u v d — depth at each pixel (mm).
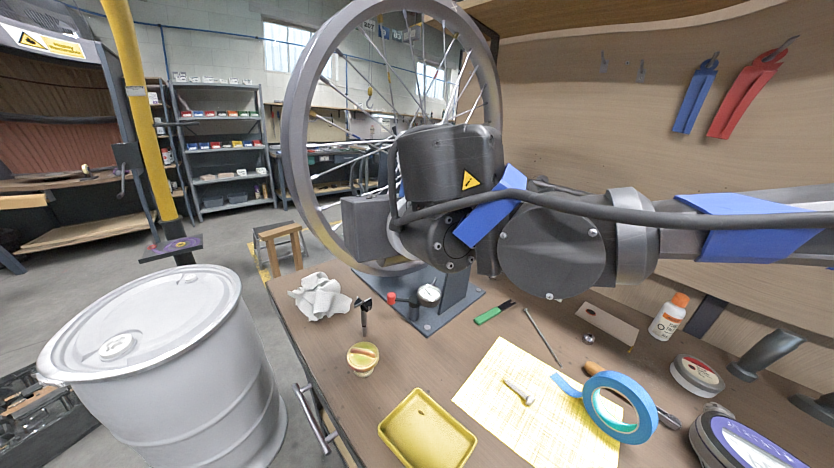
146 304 571
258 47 2870
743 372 337
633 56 413
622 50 425
